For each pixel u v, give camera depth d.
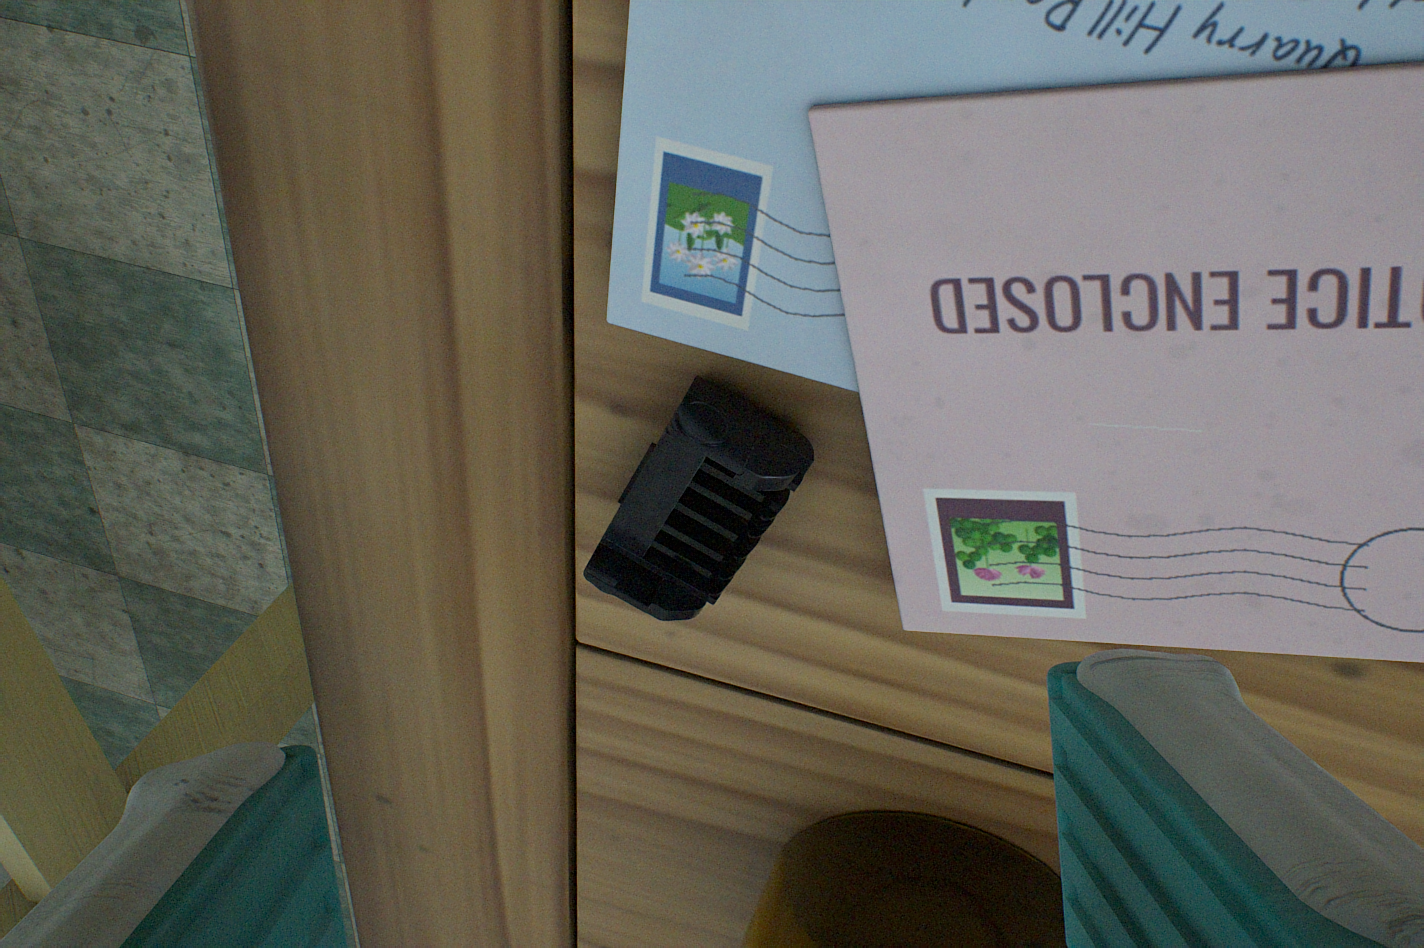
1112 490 0.237
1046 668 0.279
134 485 1.563
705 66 0.215
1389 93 0.186
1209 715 0.099
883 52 0.205
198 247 1.319
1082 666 0.112
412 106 0.243
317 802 0.113
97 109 1.254
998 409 0.234
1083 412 0.229
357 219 0.262
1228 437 0.224
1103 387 0.225
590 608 0.308
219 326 1.373
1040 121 0.202
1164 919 0.090
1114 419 0.228
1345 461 0.220
